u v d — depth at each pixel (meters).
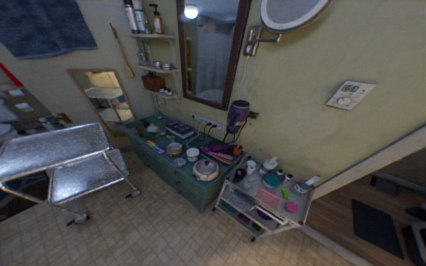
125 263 0.971
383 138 0.511
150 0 0.788
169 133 1.169
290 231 1.191
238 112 0.657
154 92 1.111
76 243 1.053
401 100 0.433
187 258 1.009
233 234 1.152
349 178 0.659
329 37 0.450
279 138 0.785
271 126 0.773
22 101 2.075
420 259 1.003
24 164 0.737
